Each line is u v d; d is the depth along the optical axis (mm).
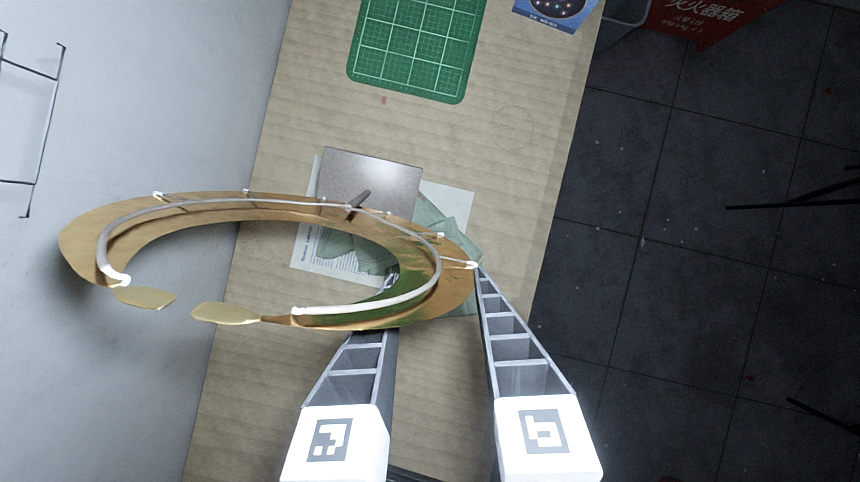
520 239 592
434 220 573
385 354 138
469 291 180
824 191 1210
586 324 1459
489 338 136
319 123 588
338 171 358
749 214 1455
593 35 587
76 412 368
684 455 1469
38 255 295
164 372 494
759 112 1449
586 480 98
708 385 1465
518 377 129
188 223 188
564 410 107
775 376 1466
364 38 583
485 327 141
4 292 277
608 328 1460
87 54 296
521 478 98
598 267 1456
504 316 146
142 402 464
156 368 476
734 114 1449
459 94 585
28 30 253
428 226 571
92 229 153
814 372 1466
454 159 589
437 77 584
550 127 589
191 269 500
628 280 1457
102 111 320
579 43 587
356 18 585
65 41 278
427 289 164
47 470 350
